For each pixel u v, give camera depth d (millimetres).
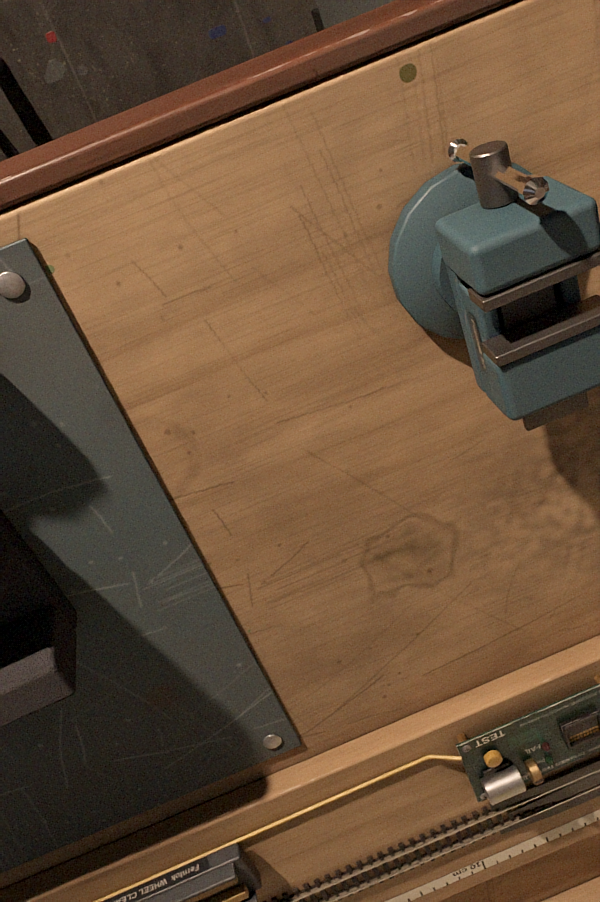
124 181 351
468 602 510
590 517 498
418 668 528
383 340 413
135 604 453
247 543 453
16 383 380
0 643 409
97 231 358
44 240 355
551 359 345
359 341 410
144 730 498
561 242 320
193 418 410
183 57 1119
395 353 417
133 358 389
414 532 474
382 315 406
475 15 350
